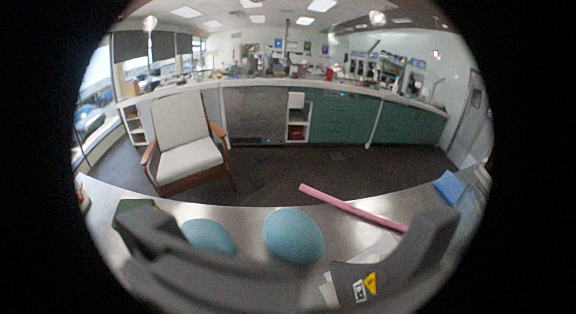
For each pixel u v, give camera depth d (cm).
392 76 175.1
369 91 153.5
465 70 98.4
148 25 93.0
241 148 191.6
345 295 6.0
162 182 80.4
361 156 187.7
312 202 126.8
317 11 343.8
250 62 156.0
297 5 311.0
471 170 26.8
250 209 21.2
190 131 126.5
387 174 157.2
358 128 184.5
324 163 173.3
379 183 145.1
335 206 22.1
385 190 135.8
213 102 152.9
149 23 95.5
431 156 194.5
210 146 117.1
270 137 186.3
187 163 93.1
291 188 140.2
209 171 102.0
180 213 18.7
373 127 184.9
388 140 200.6
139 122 171.0
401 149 208.9
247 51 711.1
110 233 10.0
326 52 738.3
